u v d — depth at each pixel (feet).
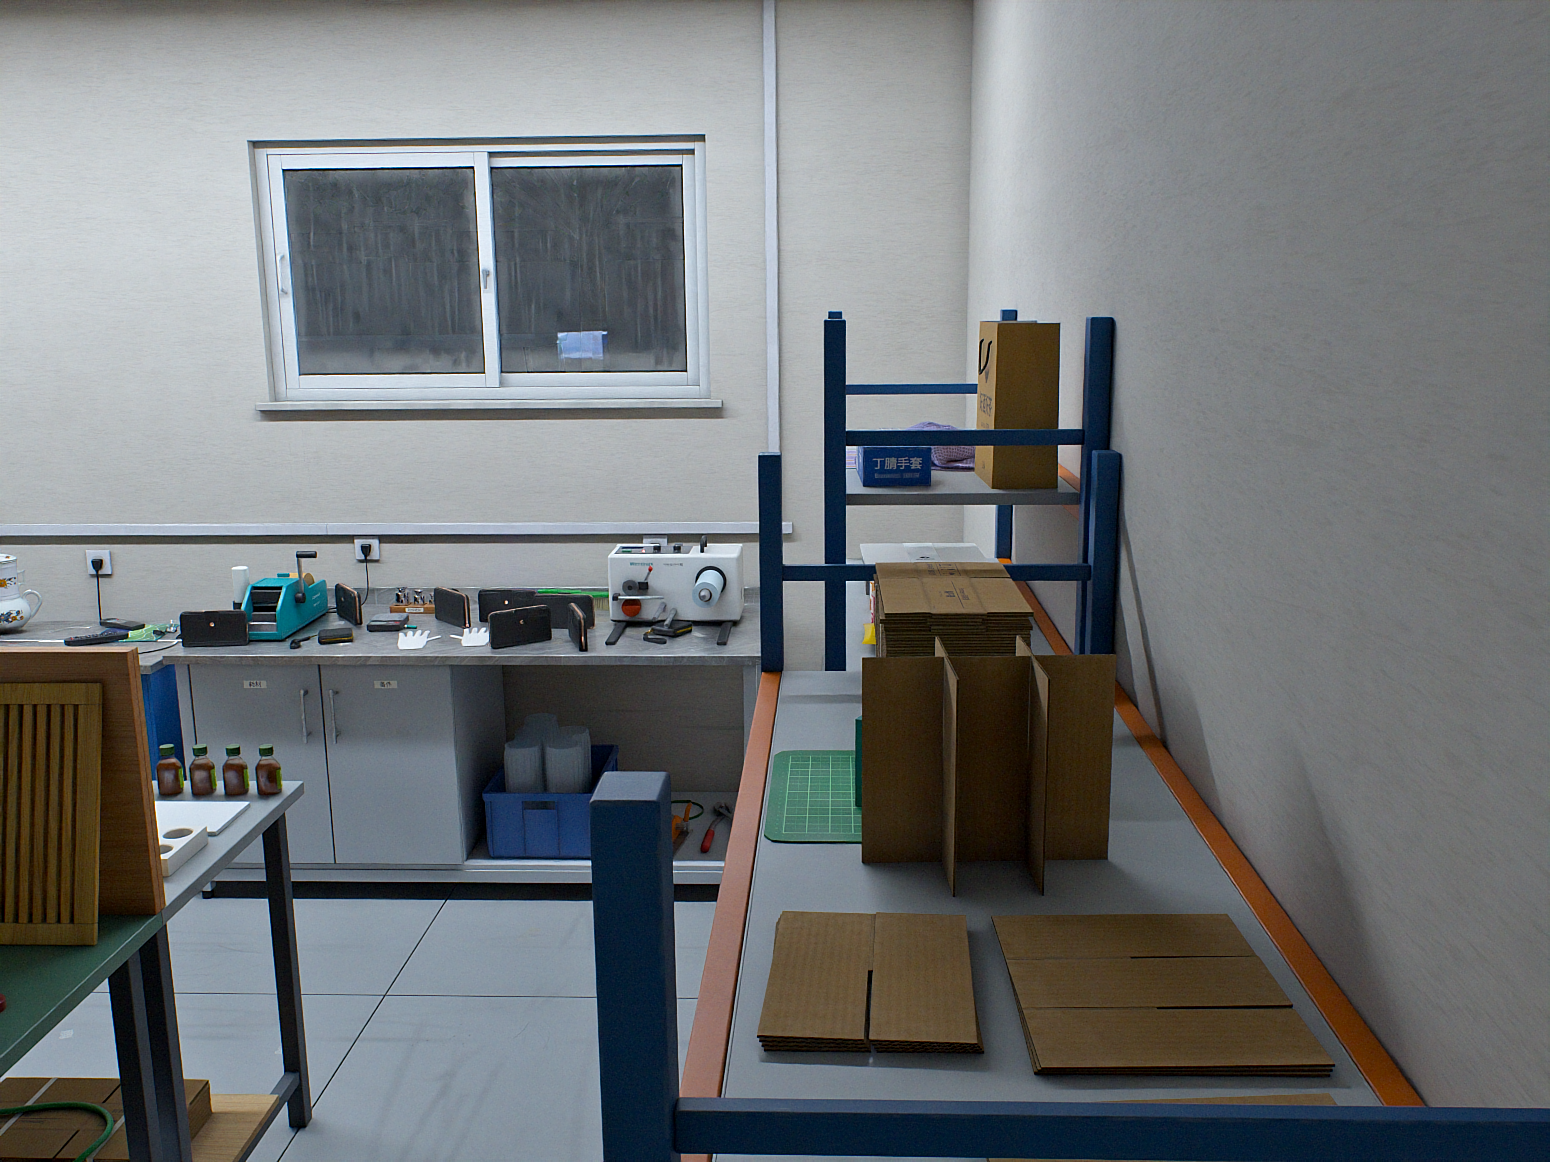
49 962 7.195
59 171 14.758
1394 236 3.454
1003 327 7.262
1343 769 3.808
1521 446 2.815
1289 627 4.260
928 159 14.397
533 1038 11.356
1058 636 8.501
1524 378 2.803
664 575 14.272
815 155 14.432
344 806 13.780
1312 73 4.046
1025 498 7.279
